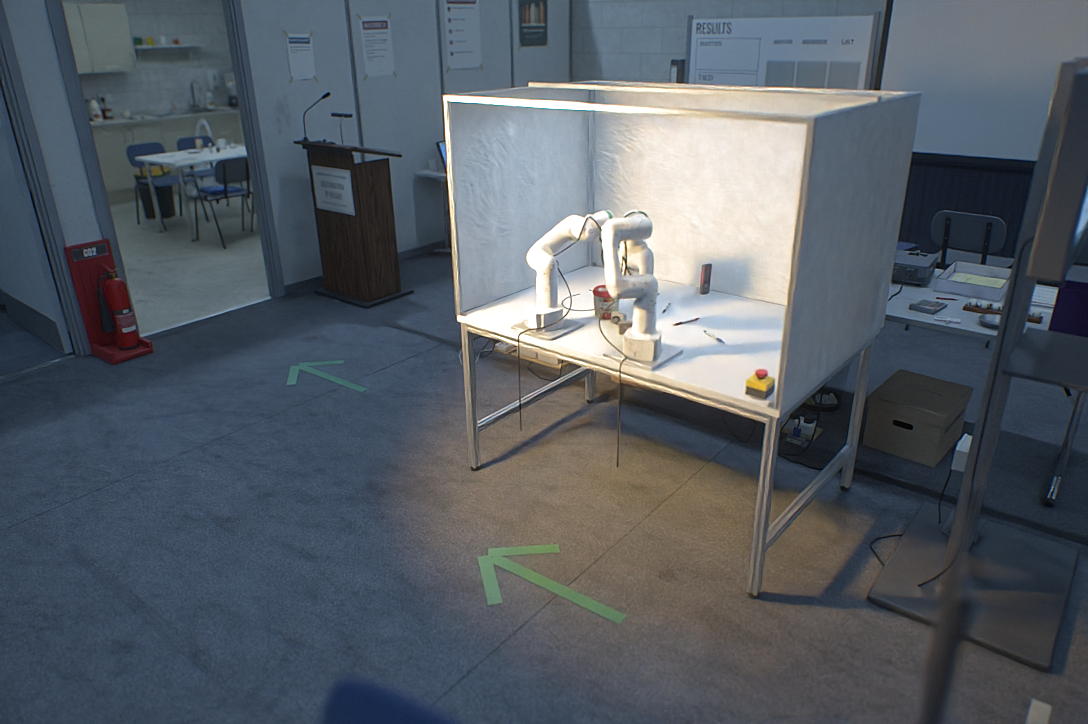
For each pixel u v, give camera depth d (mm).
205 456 3626
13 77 4153
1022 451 3560
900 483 3324
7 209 4659
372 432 3818
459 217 3076
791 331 2261
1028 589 2654
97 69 8676
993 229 4468
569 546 2959
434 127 6596
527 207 3374
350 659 2444
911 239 6044
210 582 2796
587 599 2681
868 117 2320
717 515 3132
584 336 2950
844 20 5855
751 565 2630
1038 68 5198
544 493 3297
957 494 3245
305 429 3857
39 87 4272
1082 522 3053
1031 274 2006
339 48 5693
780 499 3230
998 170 5536
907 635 2505
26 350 4876
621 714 2234
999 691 2291
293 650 2483
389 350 4789
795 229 2152
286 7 5295
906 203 5986
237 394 4240
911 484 3315
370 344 4885
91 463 3582
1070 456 3514
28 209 4447
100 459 3615
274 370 4533
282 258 5732
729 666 2395
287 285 5817
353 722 981
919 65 5626
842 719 2207
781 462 3502
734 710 2241
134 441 3769
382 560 2897
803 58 6125
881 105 2380
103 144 8666
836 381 3871
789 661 2410
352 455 3615
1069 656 2413
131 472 3504
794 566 2831
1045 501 3148
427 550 2949
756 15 6553
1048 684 2312
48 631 2578
